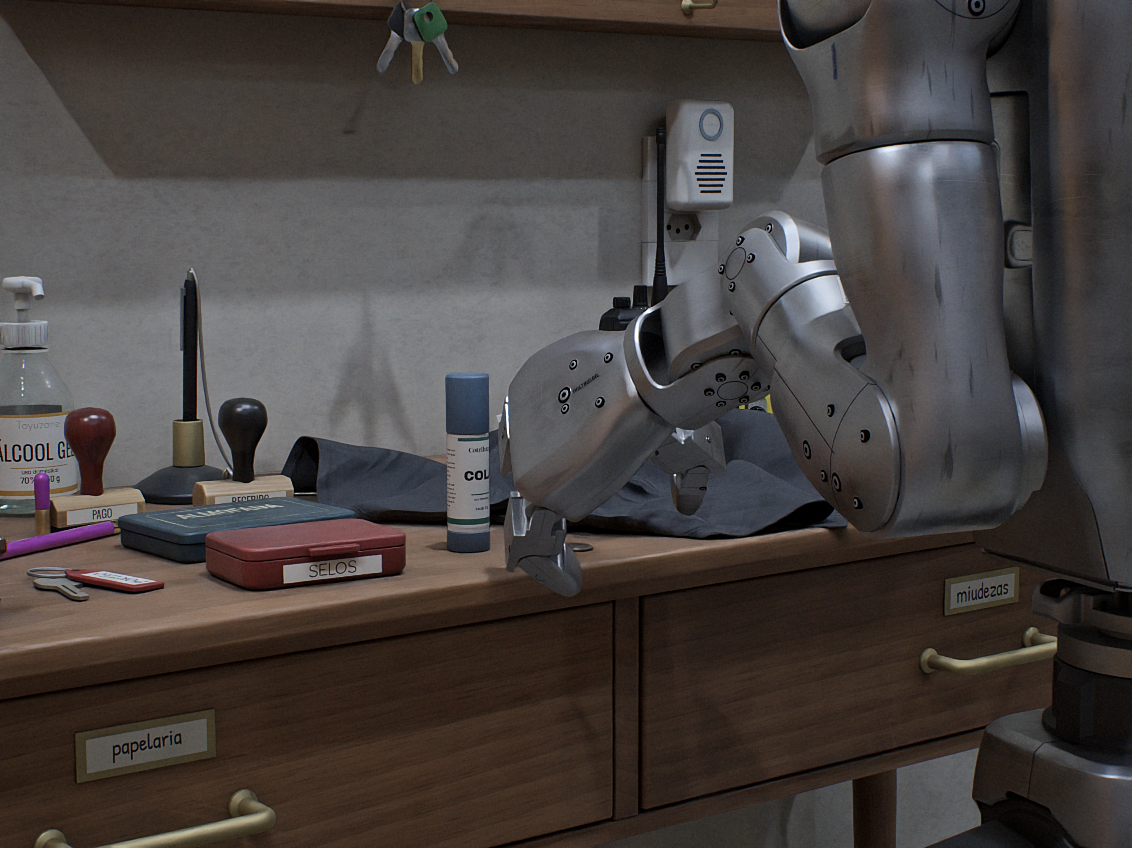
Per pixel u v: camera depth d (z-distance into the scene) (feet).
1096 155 2.516
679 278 5.392
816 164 5.702
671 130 5.250
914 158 2.450
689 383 2.995
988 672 4.348
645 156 5.298
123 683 3.104
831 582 4.028
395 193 4.859
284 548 3.325
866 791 5.735
